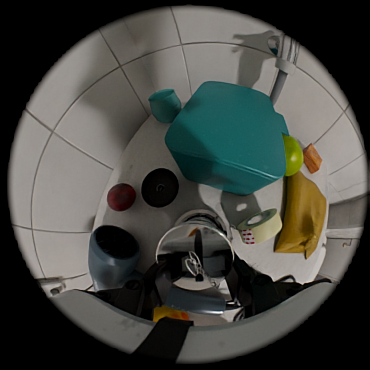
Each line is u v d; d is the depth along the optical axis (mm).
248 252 113
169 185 140
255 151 66
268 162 62
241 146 69
